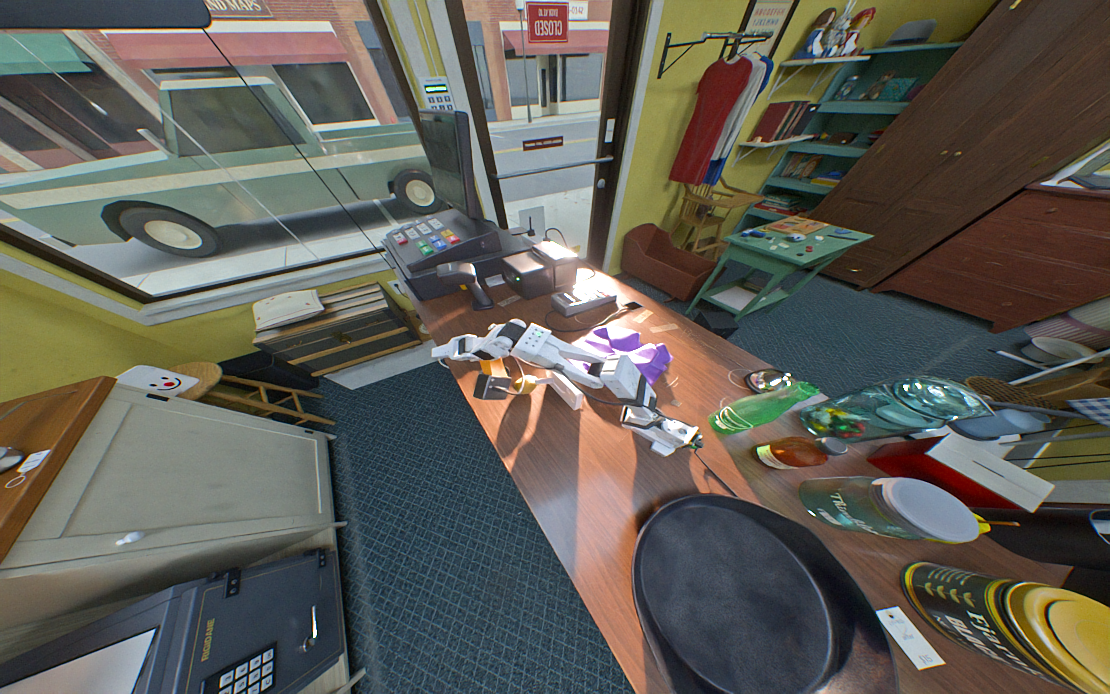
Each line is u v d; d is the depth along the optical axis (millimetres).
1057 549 301
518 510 1155
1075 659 216
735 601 314
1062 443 1128
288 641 710
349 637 909
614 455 448
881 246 1893
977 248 1623
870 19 1460
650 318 696
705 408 502
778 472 417
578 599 948
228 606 648
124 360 1110
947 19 1517
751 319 1962
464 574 1012
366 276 1469
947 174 1532
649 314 707
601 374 302
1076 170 1297
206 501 757
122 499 617
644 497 401
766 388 497
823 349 1723
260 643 658
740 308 1712
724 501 367
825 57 1455
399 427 1469
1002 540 337
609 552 356
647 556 348
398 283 1585
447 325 715
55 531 511
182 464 760
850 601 293
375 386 1684
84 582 568
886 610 306
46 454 549
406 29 854
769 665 280
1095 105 1156
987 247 1594
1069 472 984
